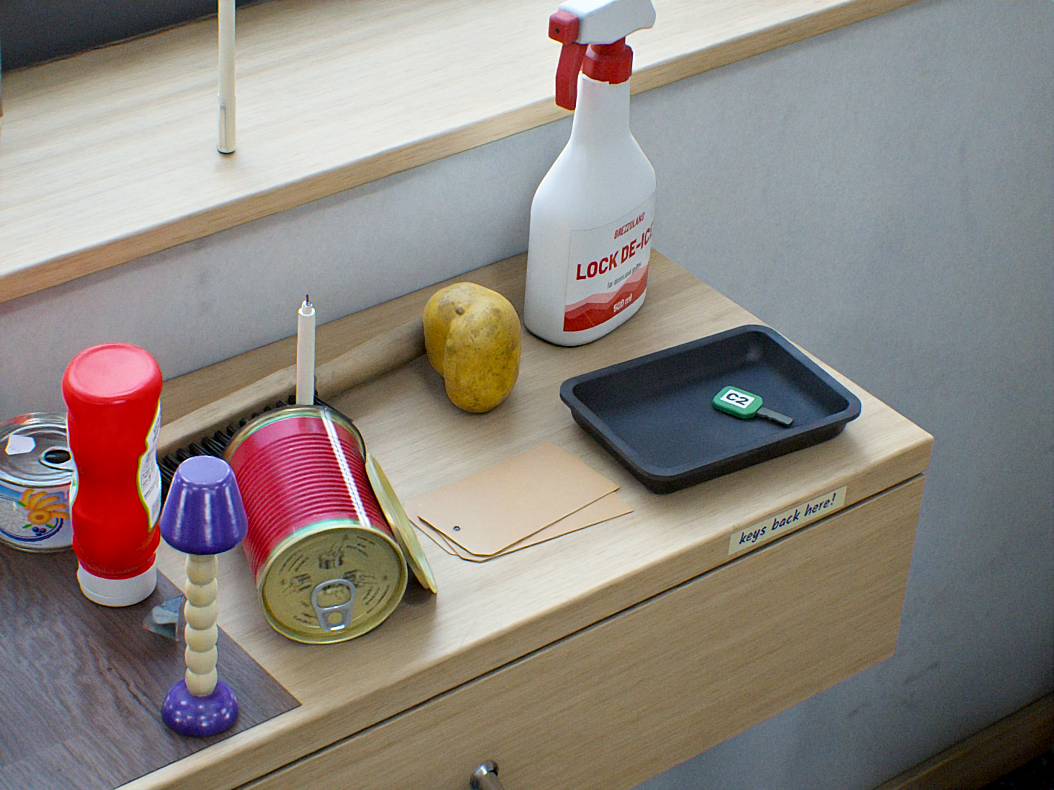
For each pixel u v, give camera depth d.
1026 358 2.489
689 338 1.907
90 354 1.569
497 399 1.798
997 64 2.245
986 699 2.750
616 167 1.838
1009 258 2.393
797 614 1.827
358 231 1.874
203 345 1.834
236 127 1.839
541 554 1.697
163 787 1.508
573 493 1.747
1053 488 2.632
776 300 2.210
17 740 1.527
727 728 1.841
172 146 1.812
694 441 1.799
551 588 1.670
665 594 1.723
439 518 1.714
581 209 1.827
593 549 1.704
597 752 1.757
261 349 1.861
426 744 1.639
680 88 2.012
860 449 1.811
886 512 1.836
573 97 1.781
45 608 1.622
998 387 2.483
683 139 2.042
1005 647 2.723
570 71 1.771
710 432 1.809
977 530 2.581
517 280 1.954
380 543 1.586
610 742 1.761
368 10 1.991
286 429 1.639
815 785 2.619
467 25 1.982
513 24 1.988
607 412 1.820
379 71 1.916
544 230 1.841
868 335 2.315
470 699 1.645
